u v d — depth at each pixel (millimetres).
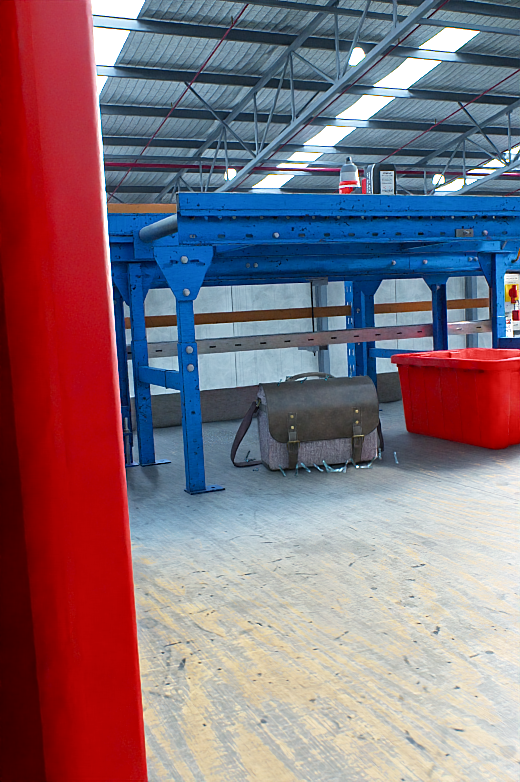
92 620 159
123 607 165
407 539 1655
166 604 1358
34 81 147
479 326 3311
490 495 1985
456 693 998
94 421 158
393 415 3482
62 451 154
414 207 2423
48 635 161
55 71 149
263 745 903
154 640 1210
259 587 1417
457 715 945
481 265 3183
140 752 170
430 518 1805
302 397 2399
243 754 886
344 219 2352
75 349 154
